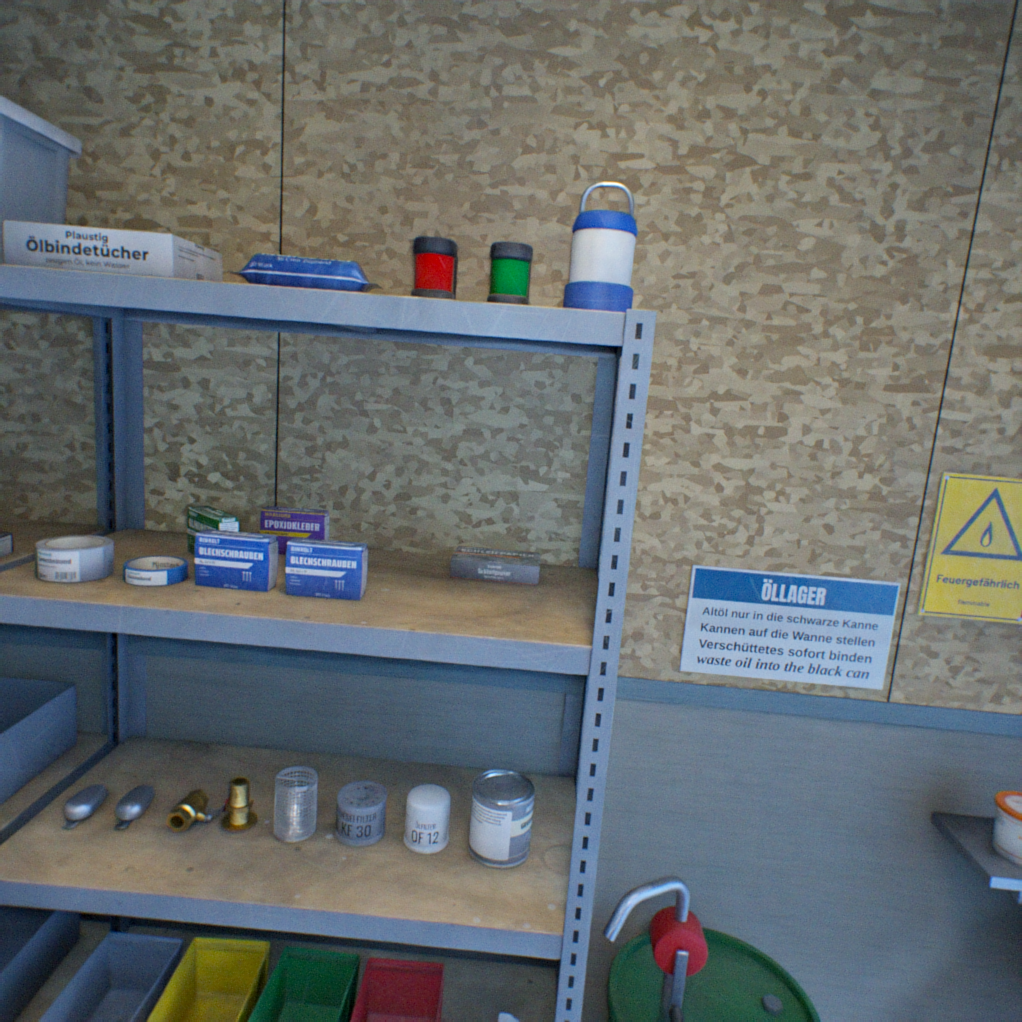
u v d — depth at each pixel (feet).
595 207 4.392
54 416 4.768
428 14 4.256
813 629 4.755
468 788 4.773
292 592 3.714
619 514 3.205
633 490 3.184
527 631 3.460
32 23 4.368
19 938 5.164
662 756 4.974
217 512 4.240
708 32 4.204
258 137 4.415
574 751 4.984
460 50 4.280
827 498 4.624
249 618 3.378
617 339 3.086
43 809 4.242
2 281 3.167
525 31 4.247
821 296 4.419
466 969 5.189
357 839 4.103
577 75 4.274
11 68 4.416
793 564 4.706
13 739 4.304
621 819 5.068
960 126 4.227
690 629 4.794
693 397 4.556
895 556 4.666
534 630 3.481
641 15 4.205
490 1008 4.890
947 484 4.555
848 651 4.769
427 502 4.750
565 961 3.596
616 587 3.262
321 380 4.647
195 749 4.992
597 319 3.076
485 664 3.362
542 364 4.564
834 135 4.264
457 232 4.454
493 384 4.600
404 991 4.737
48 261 3.349
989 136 4.229
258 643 3.397
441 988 4.519
